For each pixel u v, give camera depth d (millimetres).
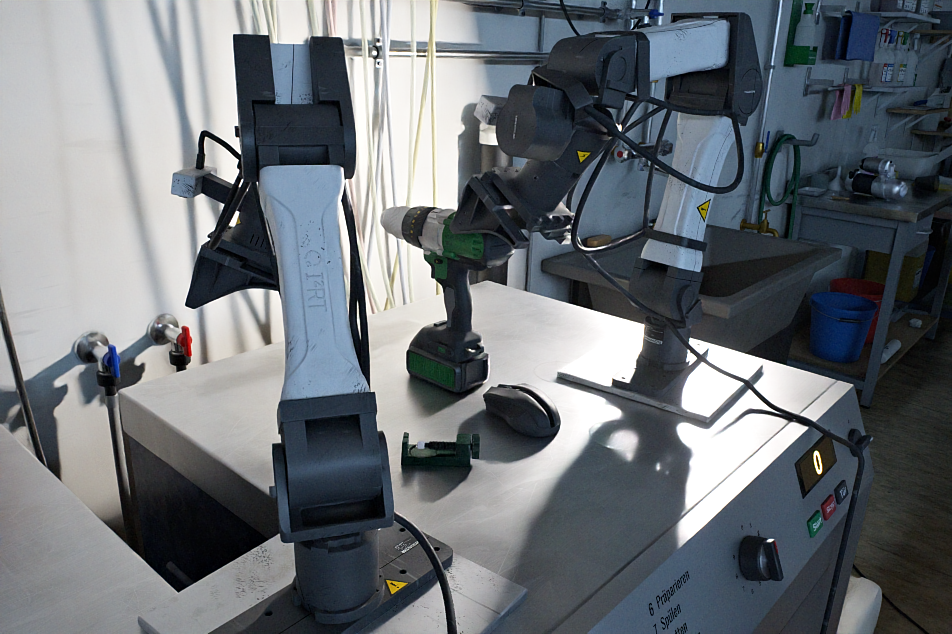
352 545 548
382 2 1344
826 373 3413
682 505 749
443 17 1603
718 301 1769
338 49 642
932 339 4167
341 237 1541
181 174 841
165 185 1240
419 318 1240
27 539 665
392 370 1039
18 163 1070
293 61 660
